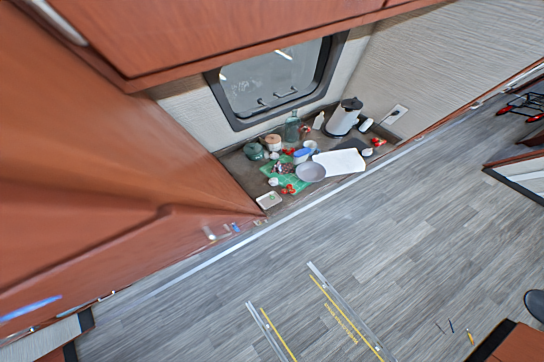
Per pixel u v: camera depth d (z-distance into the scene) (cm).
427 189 164.7
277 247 140.7
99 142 7.3
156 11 13.4
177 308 121.6
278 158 78.9
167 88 40.4
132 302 123.6
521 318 116.8
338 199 160.7
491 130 200.9
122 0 12.1
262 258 136.8
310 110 85.4
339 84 77.0
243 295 124.9
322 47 58.6
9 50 6.9
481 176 171.0
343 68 67.7
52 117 6.0
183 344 112.2
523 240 141.2
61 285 14.2
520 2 34.5
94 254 11.5
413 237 143.3
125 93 18.8
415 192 163.3
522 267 131.7
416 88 59.2
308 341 112.2
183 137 33.9
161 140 16.9
